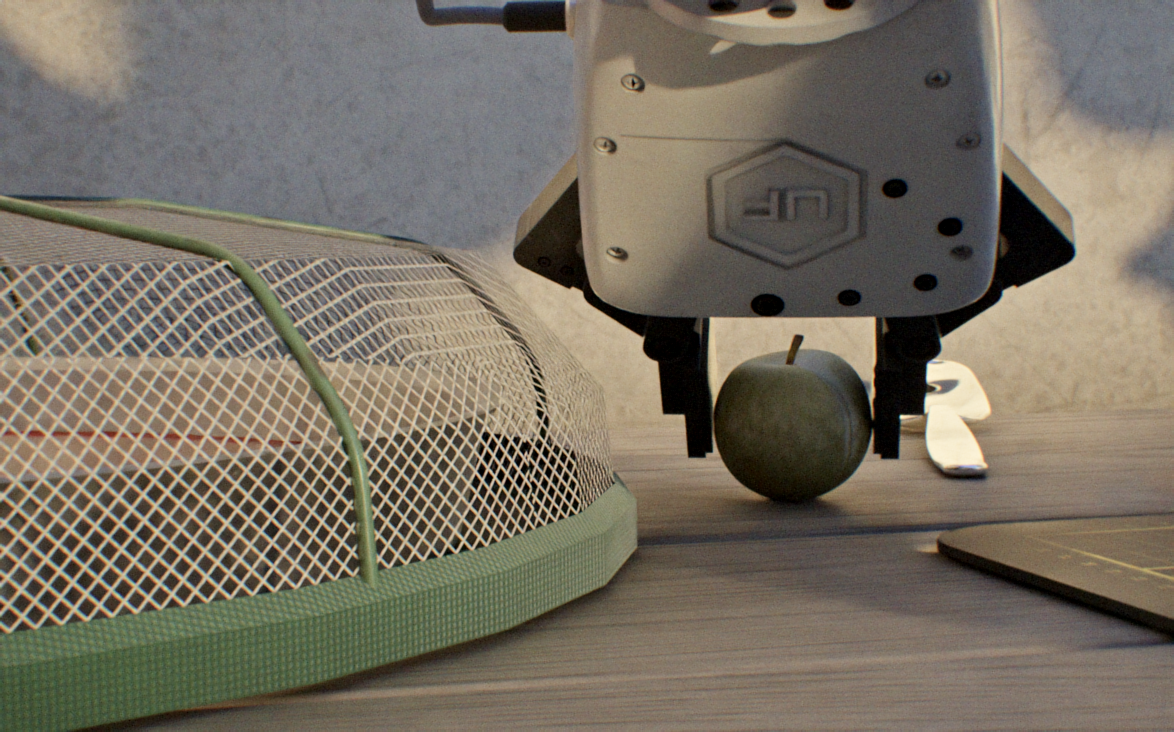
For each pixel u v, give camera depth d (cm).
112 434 65.0
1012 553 44.4
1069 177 84.8
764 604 40.7
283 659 32.5
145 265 76.3
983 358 84.4
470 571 36.5
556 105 79.5
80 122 75.4
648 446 71.6
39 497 33.2
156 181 76.2
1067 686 32.7
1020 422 78.6
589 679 34.3
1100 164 85.1
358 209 78.0
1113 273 85.5
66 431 65.6
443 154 78.6
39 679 29.6
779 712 31.2
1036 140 84.3
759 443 54.3
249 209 77.0
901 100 44.6
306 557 38.4
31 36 74.8
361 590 34.2
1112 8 84.7
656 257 48.9
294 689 33.6
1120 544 45.4
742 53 43.9
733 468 55.4
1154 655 35.0
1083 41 84.5
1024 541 46.0
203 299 34.7
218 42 76.4
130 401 65.1
